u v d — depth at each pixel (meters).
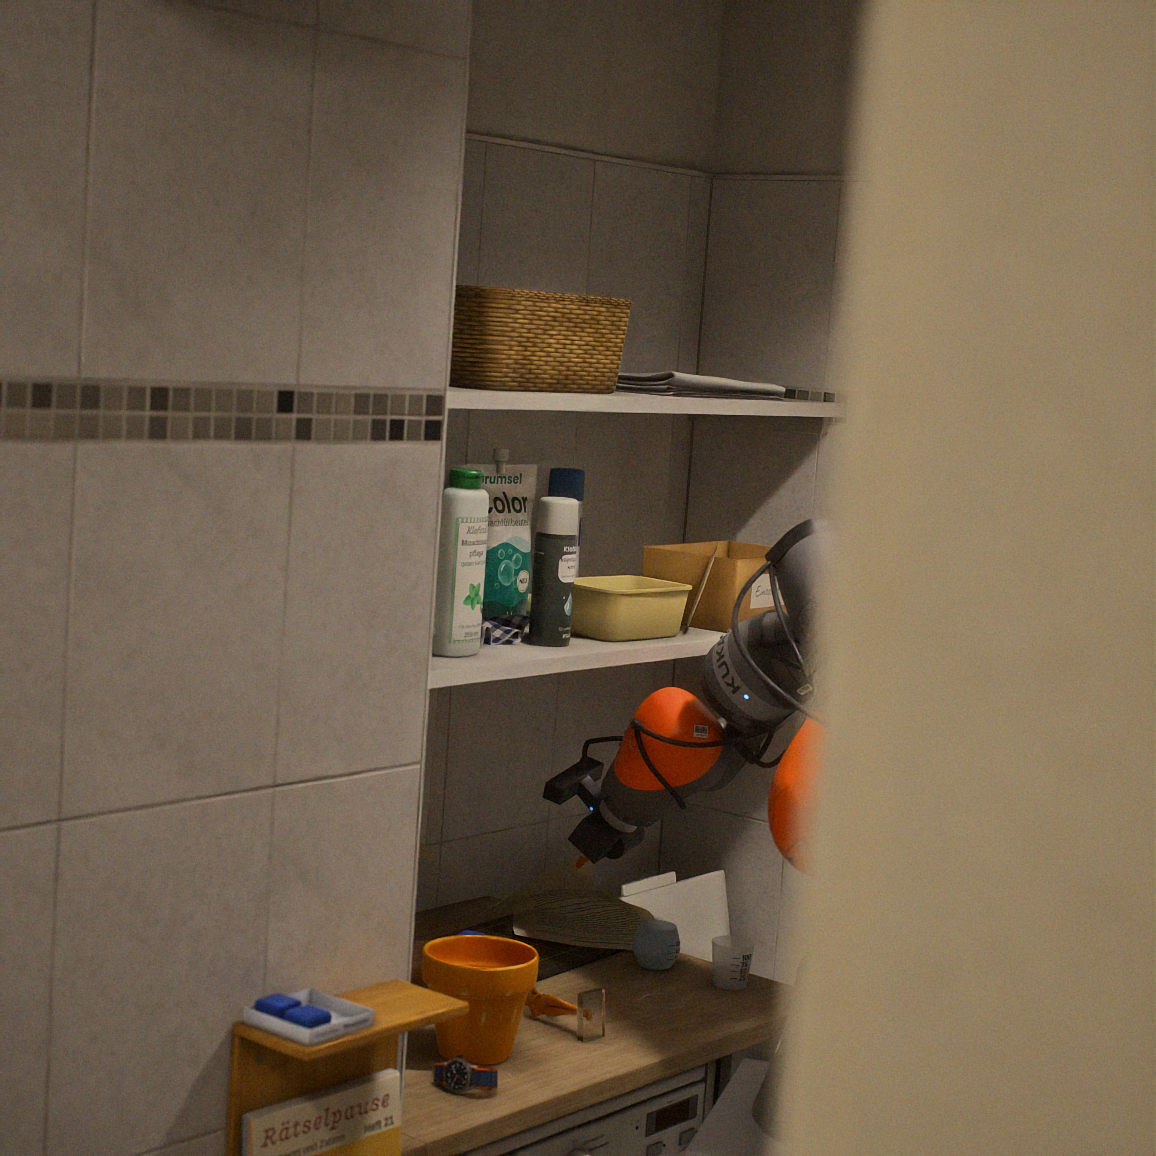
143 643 1.947
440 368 2.199
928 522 0.400
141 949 1.992
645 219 3.488
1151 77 0.368
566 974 3.013
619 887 3.667
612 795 3.006
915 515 0.401
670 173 3.522
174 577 1.965
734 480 3.609
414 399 2.176
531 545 3.373
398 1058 2.286
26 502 1.829
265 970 2.118
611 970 3.046
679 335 3.598
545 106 3.281
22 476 1.823
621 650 2.959
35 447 1.829
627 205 3.448
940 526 0.398
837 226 3.460
